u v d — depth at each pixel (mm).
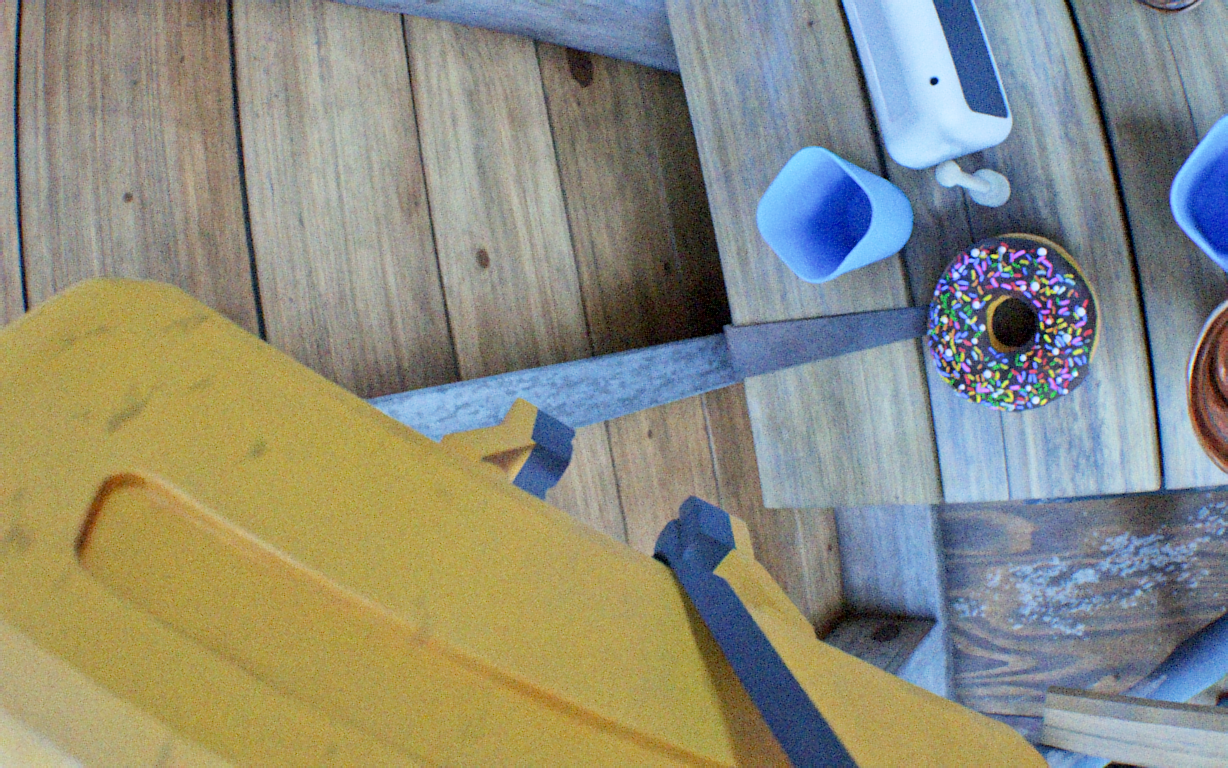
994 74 384
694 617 106
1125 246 354
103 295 88
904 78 371
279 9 521
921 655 868
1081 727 302
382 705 68
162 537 68
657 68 869
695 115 551
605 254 757
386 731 65
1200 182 309
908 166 442
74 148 403
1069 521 829
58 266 392
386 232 574
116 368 79
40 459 62
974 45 375
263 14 511
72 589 54
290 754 55
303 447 89
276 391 95
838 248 451
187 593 65
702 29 535
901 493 473
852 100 461
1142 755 275
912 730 109
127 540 65
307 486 84
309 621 71
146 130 441
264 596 70
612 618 96
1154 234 341
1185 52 311
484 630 81
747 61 512
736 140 529
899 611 968
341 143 553
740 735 89
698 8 534
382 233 571
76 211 403
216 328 98
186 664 56
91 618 53
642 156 824
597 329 734
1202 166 280
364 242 558
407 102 602
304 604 73
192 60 468
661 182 843
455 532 93
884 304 467
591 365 507
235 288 479
